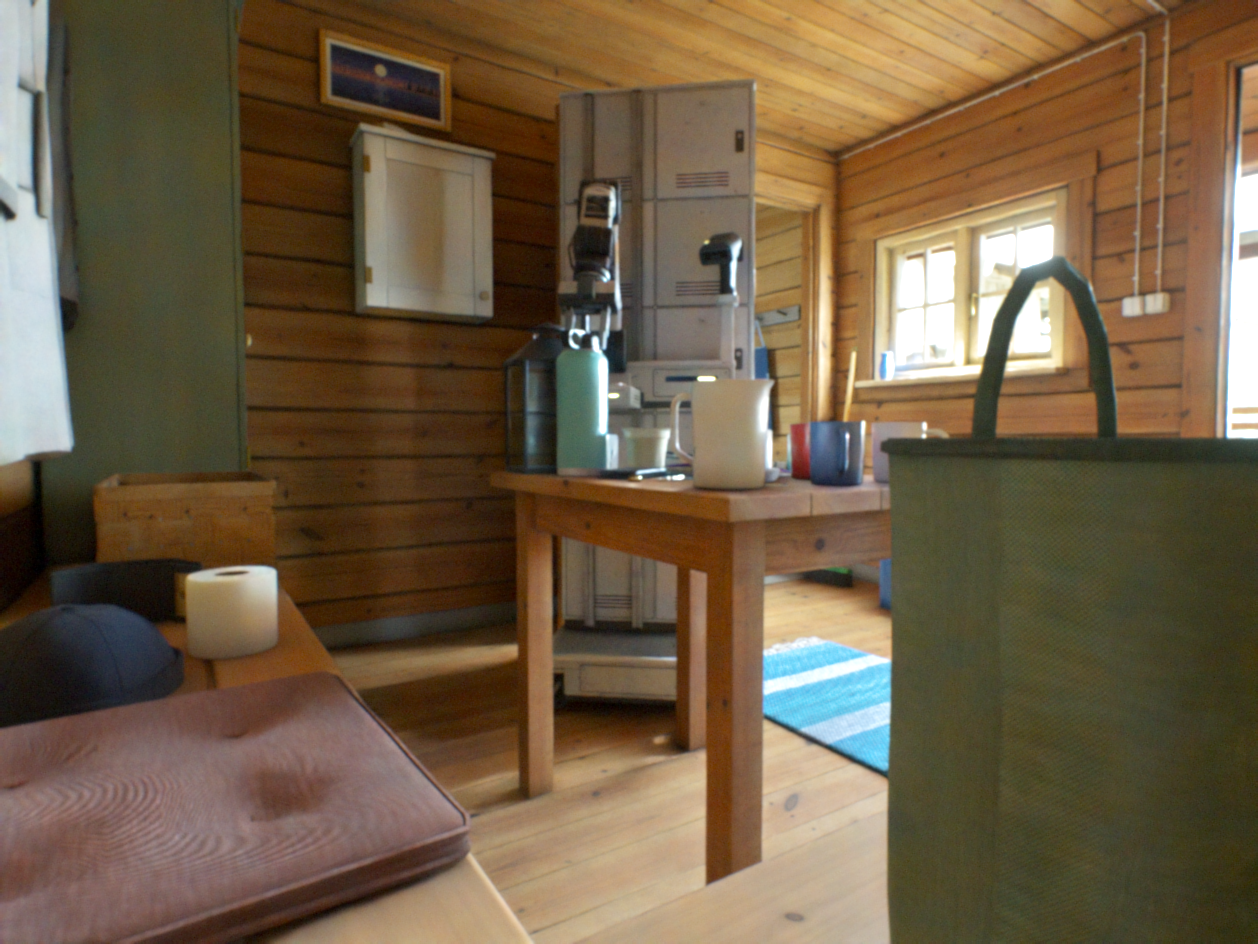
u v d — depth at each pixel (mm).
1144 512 221
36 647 685
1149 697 224
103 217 1609
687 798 1452
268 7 2297
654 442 1310
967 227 3147
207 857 426
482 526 2753
